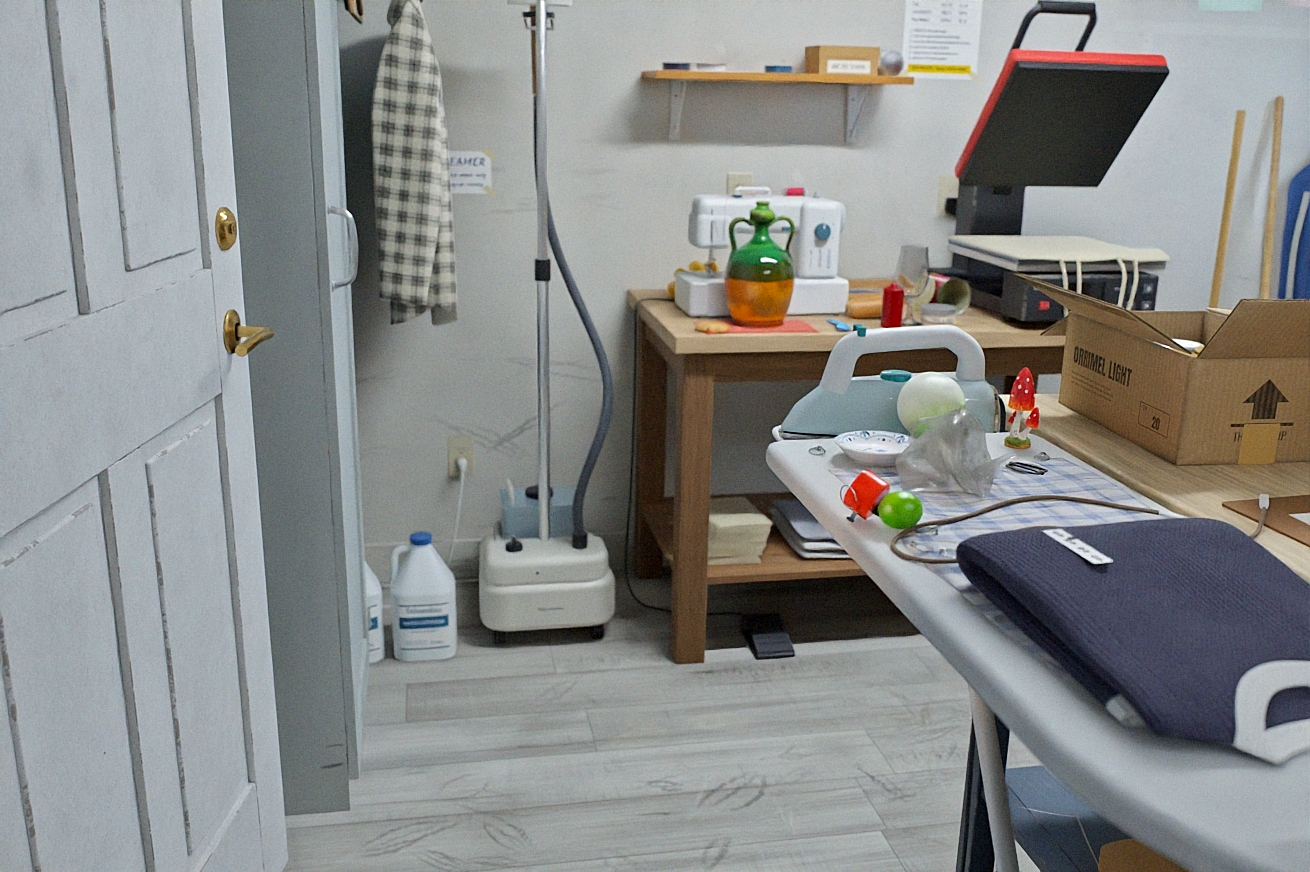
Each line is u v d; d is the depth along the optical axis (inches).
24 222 47.42
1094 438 59.92
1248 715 31.56
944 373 63.26
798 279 113.06
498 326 125.18
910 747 99.20
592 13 118.26
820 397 61.02
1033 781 72.92
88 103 51.89
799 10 122.02
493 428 128.14
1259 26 132.03
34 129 47.95
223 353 68.27
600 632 117.26
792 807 90.51
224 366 68.47
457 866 82.76
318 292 78.03
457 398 126.48
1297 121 136.13
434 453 127.66
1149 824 28.69
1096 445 58.71
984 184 117.87
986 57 127.11
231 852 71.26
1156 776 30.00
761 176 126.07
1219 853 27.26
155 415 59.51
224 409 68.63
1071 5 110.56
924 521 47.60
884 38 124.47
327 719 86.48
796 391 133.60
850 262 130.60
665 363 125.76
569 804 90.29
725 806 90.46
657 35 120.04
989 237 121.17
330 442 80.95
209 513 67.38
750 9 121.06
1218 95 133.39
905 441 56.08
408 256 100.24
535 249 123.68
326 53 85.27
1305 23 132.98
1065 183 119.28
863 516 47.08
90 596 53.66
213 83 65.69
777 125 124.89
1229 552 39.35
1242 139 135.44
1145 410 57.99
